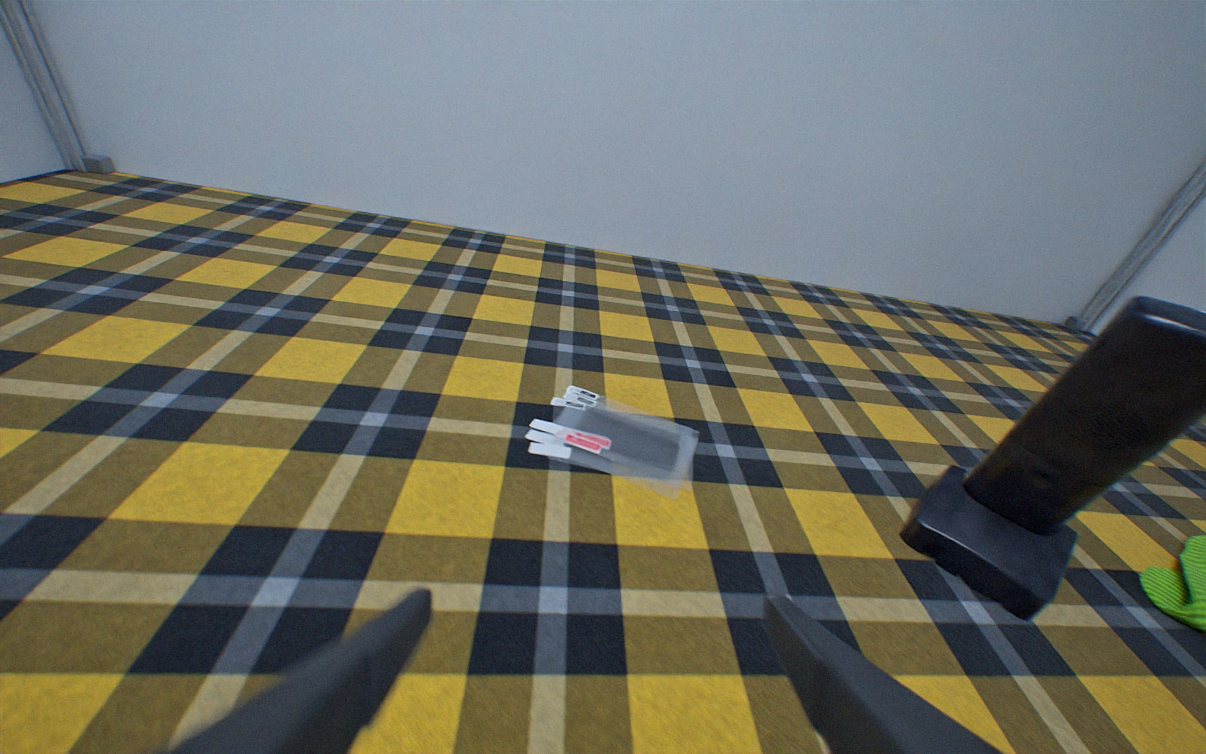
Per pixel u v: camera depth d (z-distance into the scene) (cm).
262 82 53.9
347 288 45.0
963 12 55.4
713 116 59.5
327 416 30.7
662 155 61.7
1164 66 60.4
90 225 45.6
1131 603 30.6
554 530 26.8
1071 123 63.5
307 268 46.8
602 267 62.7
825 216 68.1
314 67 53.5
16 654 17.6
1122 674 26.1
